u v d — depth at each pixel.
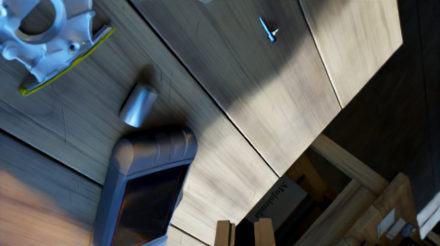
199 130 0.759
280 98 0.861
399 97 3.486
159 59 0.625
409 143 4.188
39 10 0.485
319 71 0.897
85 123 0.602
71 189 0.649
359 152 3.559
